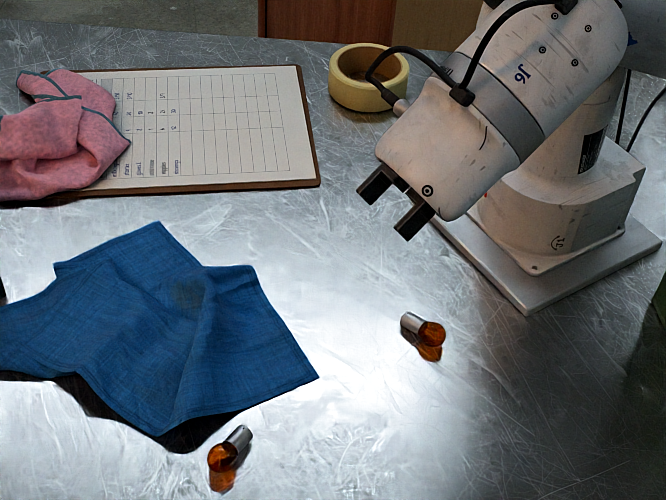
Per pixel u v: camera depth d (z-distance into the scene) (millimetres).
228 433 744
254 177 963
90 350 765
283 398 771
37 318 816
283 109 1050
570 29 506
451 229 912
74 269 840
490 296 867
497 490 720
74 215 914
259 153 992
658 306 860
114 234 898
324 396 775
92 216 914
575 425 768
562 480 730
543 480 729
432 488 718
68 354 776
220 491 706
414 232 547
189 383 738
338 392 778
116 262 869
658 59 722
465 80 500
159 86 1068
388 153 539
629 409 782
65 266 843
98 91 1019
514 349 822
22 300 830
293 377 786
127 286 829
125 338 774
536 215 850
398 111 568
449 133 523
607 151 895
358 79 1108
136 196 939
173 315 810
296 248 898
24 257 870
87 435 735
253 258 885
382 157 544
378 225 928
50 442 729
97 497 697
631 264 908
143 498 699
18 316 815
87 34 1145
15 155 918
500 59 511
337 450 738
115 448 728
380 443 745
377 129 1040
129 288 827
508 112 510
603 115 796
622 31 517
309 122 1037
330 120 1047
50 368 775
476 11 1943
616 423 771
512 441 753
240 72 1097
